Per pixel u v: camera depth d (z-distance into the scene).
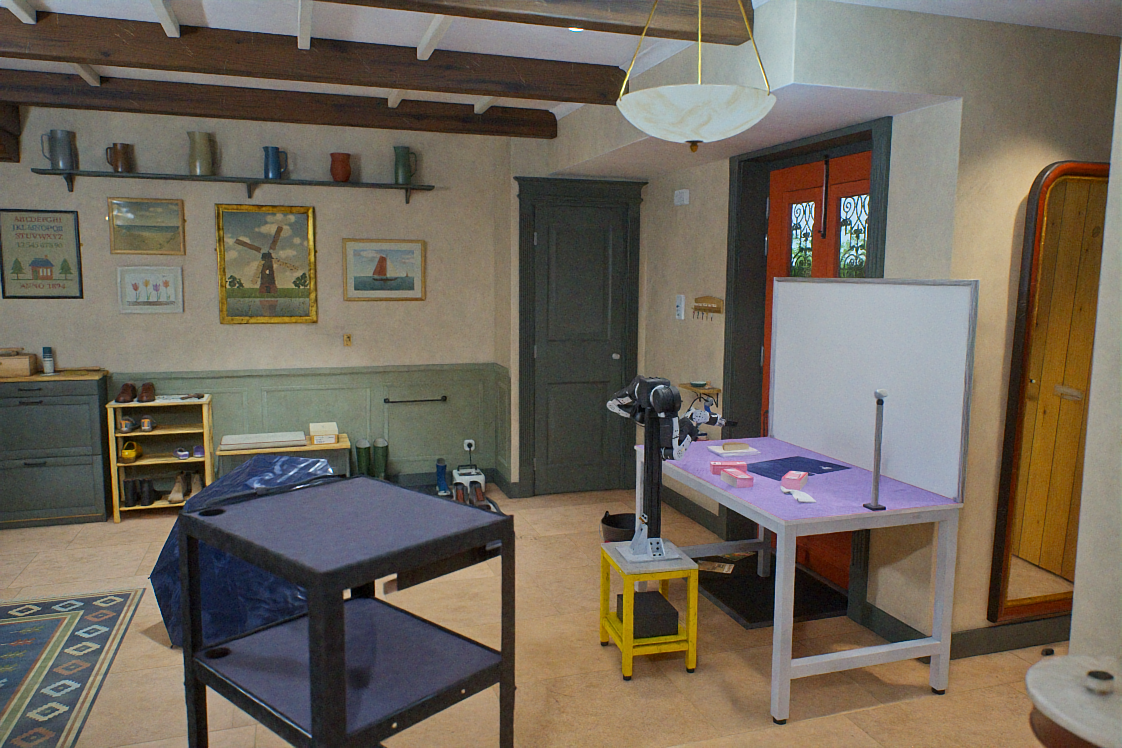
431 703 1.978
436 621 4.015
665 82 4.122
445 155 6.259
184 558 2.138
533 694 3.329
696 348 5.600
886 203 3.773
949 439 3.325
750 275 5.069
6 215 5.409
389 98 5.327
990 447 3.611
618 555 3.572
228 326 5.920
